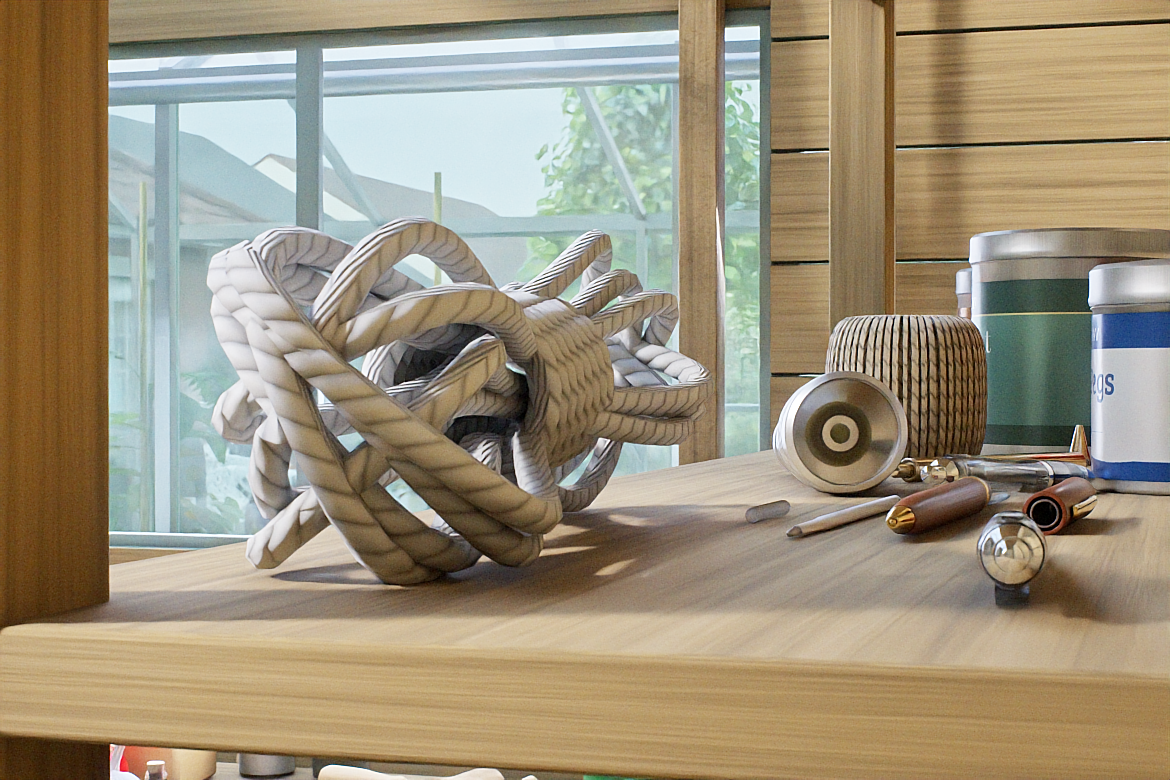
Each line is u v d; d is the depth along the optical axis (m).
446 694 0.314
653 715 0.304
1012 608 0.363
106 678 0.331
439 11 2.215
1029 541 0.344
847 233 1.358
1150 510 0.629
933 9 2.056
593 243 0.586
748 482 0.797
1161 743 0.282
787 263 2.111
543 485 0.436
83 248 0.364
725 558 0.463
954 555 0.471
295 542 0.403
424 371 0.518
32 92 0.347
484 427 0.529
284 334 0.394
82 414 0.364
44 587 0.352
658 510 0.630
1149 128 1.994
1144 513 0.615
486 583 0.407
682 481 0.805
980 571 0.432
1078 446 0.884
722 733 0.301
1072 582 0.408
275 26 2.274
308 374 0.393
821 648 0.309
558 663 0.308
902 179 2.067
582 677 0.307
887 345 0.895
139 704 0.330
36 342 0.349
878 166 1.351
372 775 2.058
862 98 1.354
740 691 0.300
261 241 0.411
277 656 0.322
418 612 0.356
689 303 2.090
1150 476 0.707
